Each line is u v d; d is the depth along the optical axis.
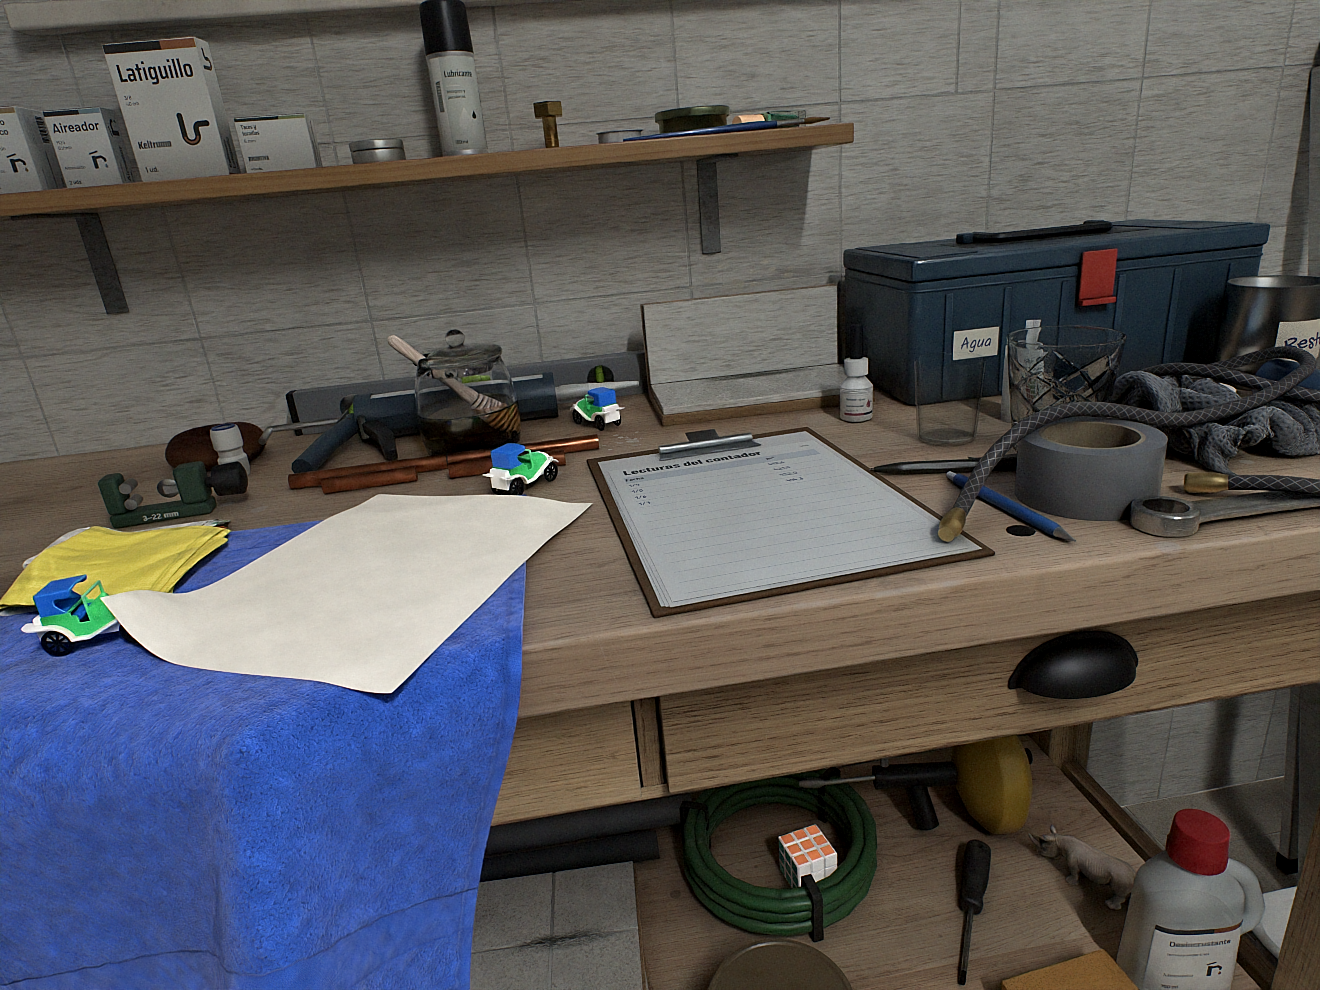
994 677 0.590
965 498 0.552
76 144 0.802
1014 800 1.033
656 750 0.585
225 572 0.585
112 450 0.973
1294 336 0.771
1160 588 0.513
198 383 0.972
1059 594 0.503
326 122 0.897
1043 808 1.142
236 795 0.390
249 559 0.605
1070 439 0.611
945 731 0.600
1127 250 0.827
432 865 0.465
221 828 0.394
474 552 0.579
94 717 0.428
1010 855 1.070
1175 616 0.595
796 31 0.935
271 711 0.407
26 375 0.941
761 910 0.962
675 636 0.473
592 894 1.024
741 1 0.916
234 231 0.921
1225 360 0.796
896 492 0.621
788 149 0.882
